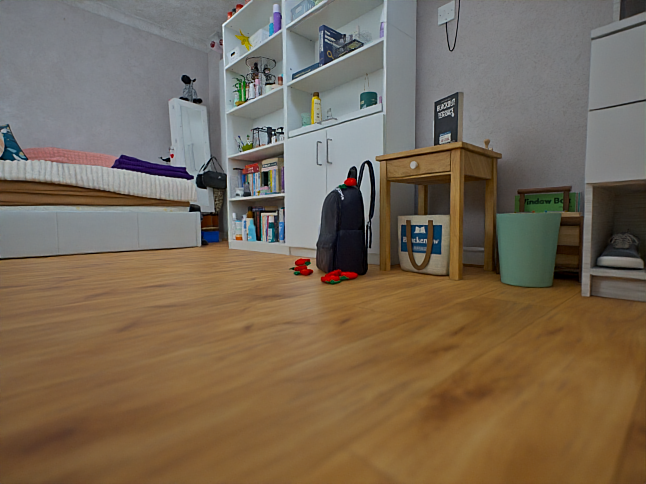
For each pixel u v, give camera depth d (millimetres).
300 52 2312
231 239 2895
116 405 451
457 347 639
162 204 2877
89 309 942
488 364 565
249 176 2828
